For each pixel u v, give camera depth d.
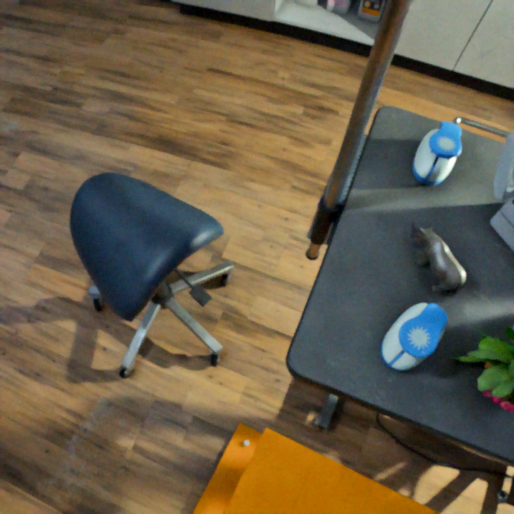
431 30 1.499
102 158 1.679
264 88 1.749
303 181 1.584
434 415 0.565
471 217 0.655
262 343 1.401
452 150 0.609
